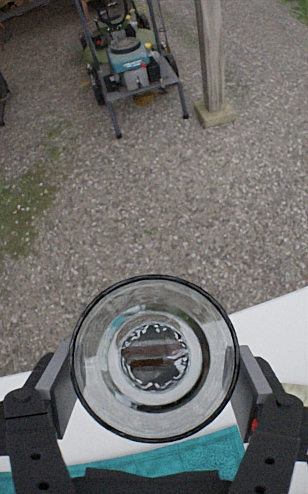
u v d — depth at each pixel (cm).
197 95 182.6
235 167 149.9
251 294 118.4
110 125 180.2
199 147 160.0
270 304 25.9
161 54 175.4
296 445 6.2
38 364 11.5
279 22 226.1
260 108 168.7
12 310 130.9
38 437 6.5
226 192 143.5
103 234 142.7
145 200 148.3
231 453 20.2
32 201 160.3
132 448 21.8
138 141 169.2
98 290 129.5
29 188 165.5
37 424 7.5
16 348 121.9
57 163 171.4
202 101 169.6
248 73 188.5
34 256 142.9
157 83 159.1
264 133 158.7
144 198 149.0
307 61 190.1
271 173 144.8
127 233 140.9
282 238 127.7
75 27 275.7
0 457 22.3
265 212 135.1
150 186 152.0
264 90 177.3
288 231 128.8
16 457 5.7
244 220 134.8
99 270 134.0
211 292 121.5
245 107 171.2
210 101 157.2
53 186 162.9
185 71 198.2
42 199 159.7
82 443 22.5
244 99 175.0
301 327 24.4
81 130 182.5
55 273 136.7
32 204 159.2
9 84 234.9
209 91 151.8
